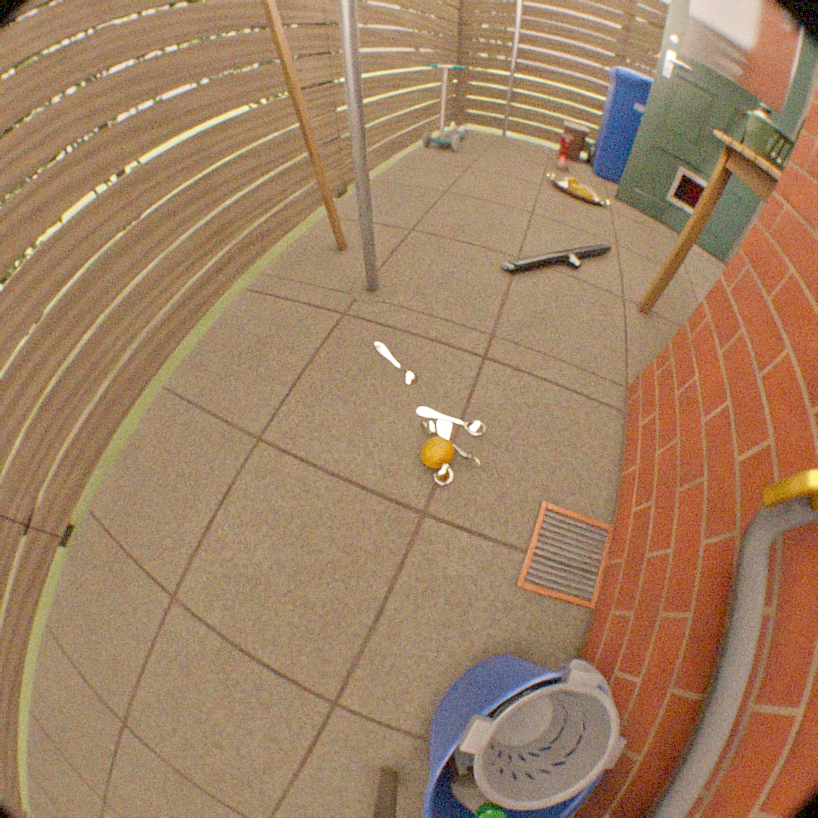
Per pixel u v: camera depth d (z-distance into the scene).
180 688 0.466
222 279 0.933
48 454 0.511
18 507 0.424
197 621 0.551
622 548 0.560
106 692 0.416
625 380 0.830
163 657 0.498
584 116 1.596
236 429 0.777
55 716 0.311
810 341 0.188
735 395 0.350
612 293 1.017
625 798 0.155
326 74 0.797
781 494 0.161
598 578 0.581
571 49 1.143
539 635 0.541
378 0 0.661
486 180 1.463
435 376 0.837
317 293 1.003
